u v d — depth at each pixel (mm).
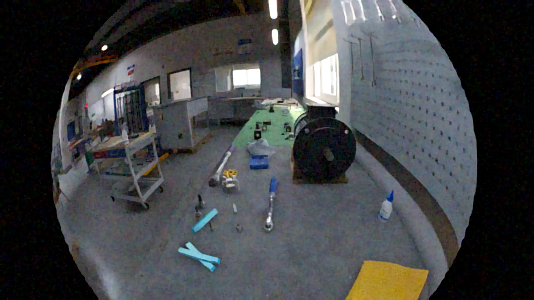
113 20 1805
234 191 690
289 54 4807
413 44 254
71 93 4233
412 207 419
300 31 2498
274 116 2139
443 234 216
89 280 466
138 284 897
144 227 1575
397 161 536
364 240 430
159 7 3328
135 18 3153
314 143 645
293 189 708
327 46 1381
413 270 237
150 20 4060
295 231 502
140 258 1176
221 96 5826
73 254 543
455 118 174
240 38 4926
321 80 2177
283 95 4962
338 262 379
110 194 1789
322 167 681
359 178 752
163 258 389
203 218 537
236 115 6077
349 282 315
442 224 236
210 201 649
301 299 297
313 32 1803
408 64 335
